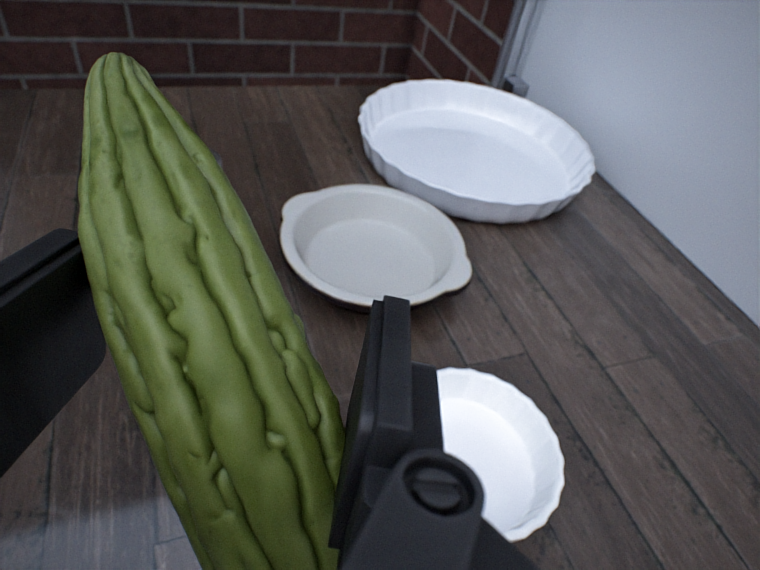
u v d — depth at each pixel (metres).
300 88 0.698
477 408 0.369
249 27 1.099
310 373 0.097
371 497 0.066
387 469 0.071
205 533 0.089
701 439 0.383
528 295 0.469
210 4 1.043
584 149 0.611
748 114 0.466
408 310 0.096
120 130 0.091
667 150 0.552
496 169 0.608
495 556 0.062
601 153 0.642
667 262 0.537
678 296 0.499
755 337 0.473
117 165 0.090
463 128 0.670
